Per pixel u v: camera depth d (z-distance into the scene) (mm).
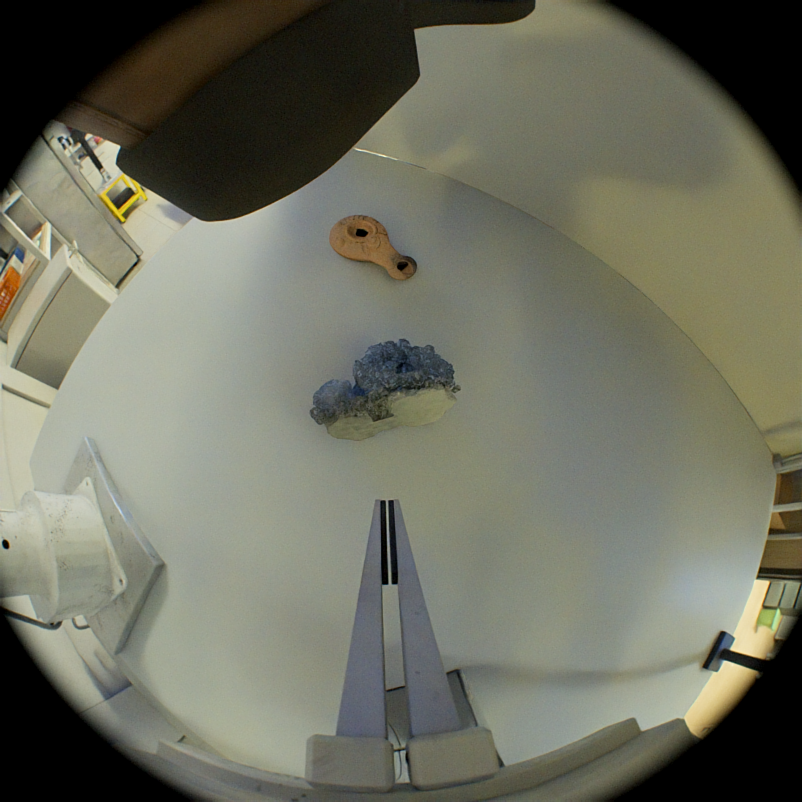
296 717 143
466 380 236
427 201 307
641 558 188
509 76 156
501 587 187
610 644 163
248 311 255
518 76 151
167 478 205
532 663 164
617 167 178
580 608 178
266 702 146
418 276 268
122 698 113
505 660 166
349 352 242
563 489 210
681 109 76
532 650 168
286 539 197
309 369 237
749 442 219
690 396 237
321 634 174
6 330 338
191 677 144
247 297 261
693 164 112
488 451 219
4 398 232
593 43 74
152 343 246
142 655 142
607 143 163
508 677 160
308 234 287
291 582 186
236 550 191
